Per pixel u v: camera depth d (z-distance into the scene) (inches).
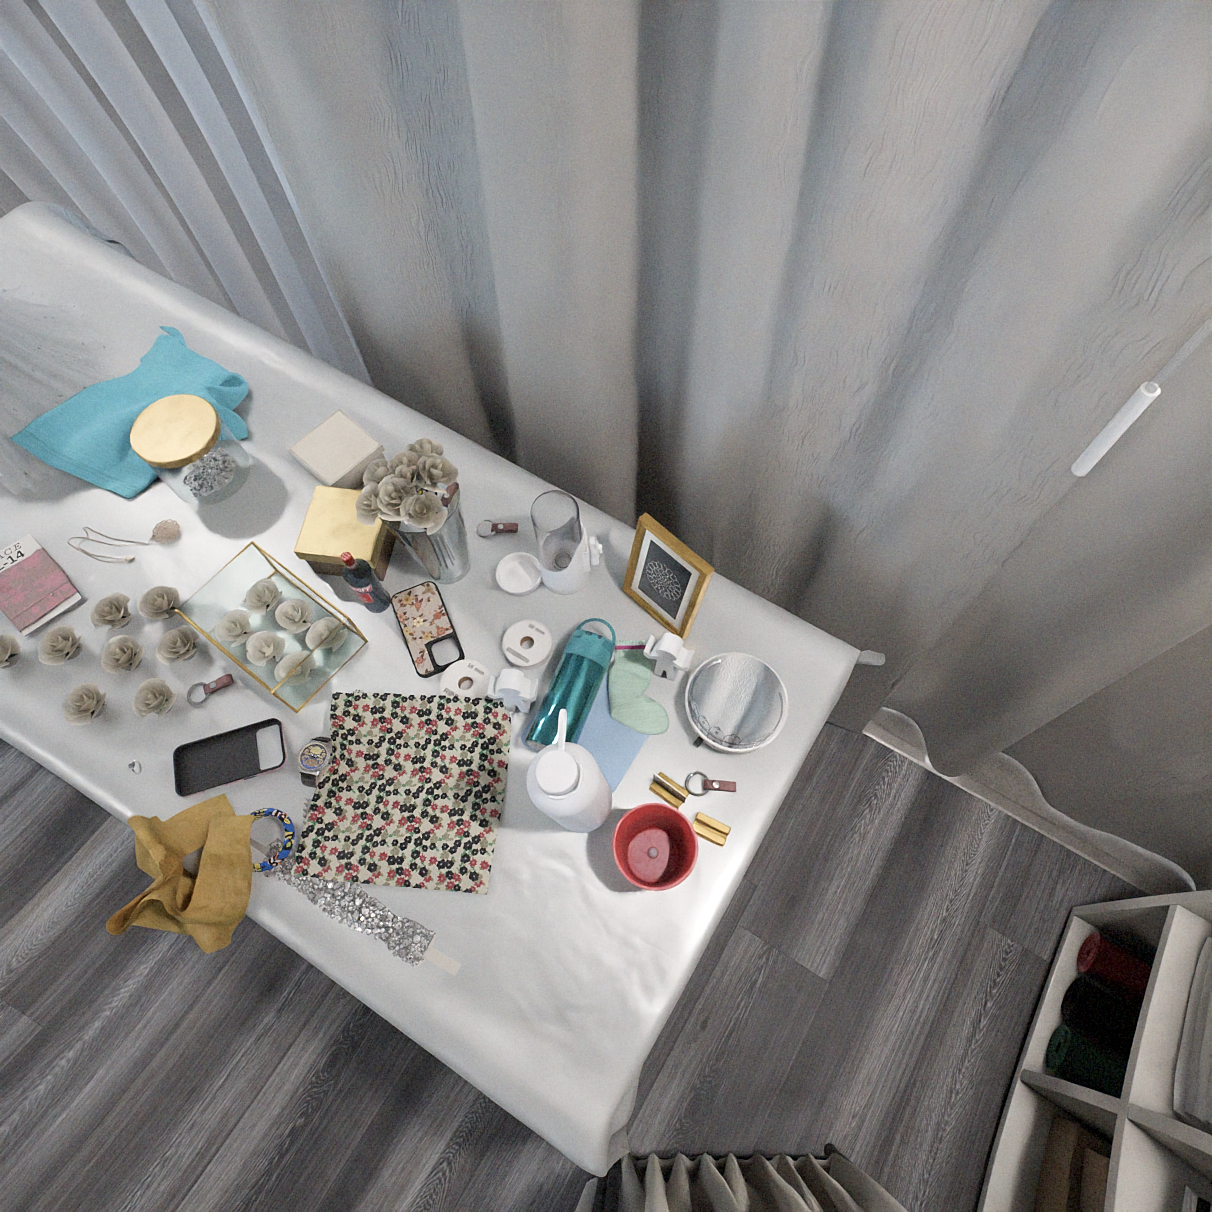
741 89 29.34
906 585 51.23
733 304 38.28
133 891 70.83
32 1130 64.48
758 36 27.53
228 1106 64.32
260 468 53.76
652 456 59.90
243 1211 61.88
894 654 58.75
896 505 44.42
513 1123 63.69
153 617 48.20
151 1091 64.88
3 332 51.80
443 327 57.00
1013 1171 61.40
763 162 31.56
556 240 40.57
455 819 43.76
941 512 43.99
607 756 45.55
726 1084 64.82
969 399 36.03
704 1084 64.81
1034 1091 63.36
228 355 57.74
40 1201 62.99
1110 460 39.53
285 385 56.61
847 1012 66.98
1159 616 43.32
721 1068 65.28
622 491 61.82
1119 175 26.07
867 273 33.97
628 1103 40.63
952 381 35.48
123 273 60.73
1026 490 38.93
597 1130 38.12
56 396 52.90
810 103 29.22
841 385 40.58
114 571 50.56
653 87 34.46
